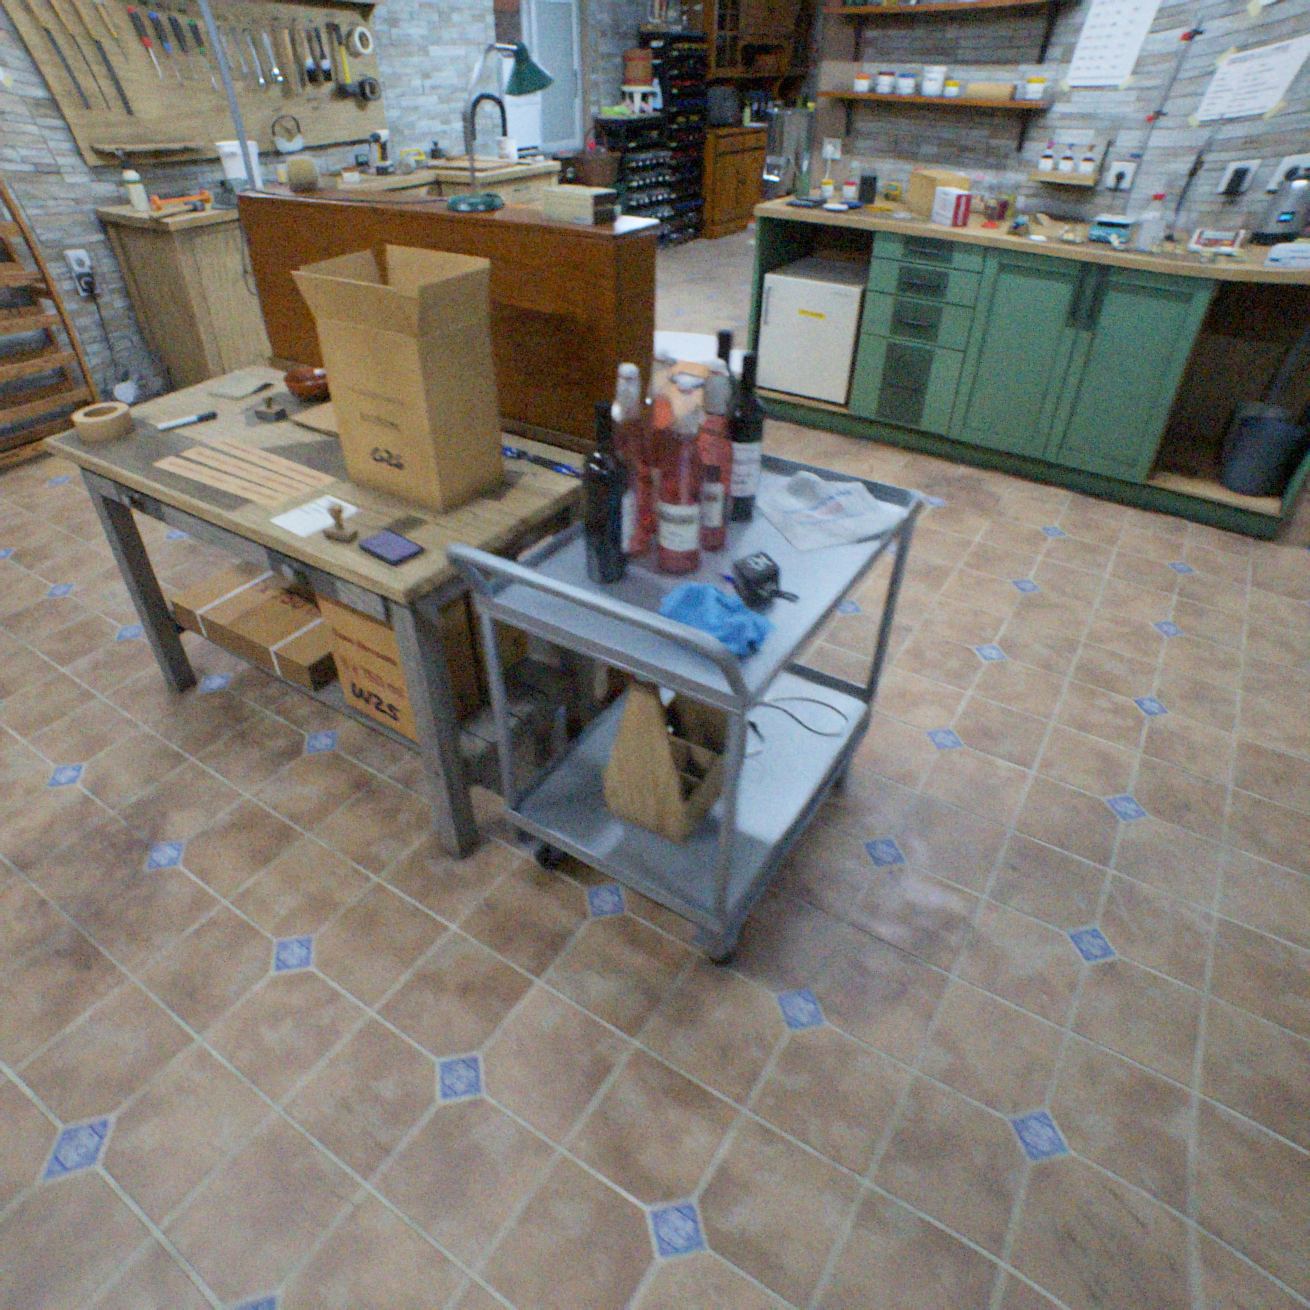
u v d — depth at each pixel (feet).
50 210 11.501
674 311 17.799
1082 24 10.007
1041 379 10.386
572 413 5.898
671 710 5.870
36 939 5.447
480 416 5.088
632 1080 4.781
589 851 5.087
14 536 9.913
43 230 11.504
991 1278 3.968
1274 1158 4.444
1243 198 9.986
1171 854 6.089
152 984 5.207
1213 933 5.536
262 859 6.036
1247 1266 4.093
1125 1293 3.956
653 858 5.149
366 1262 4.009
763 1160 4.426
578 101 19.847
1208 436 11.349
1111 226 9.748
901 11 10.308
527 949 5.462
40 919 5.573
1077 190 10.789
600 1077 4.793
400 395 4.769
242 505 5.189
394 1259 4.022
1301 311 10.154
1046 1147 4.449
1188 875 5.930
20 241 11.352
